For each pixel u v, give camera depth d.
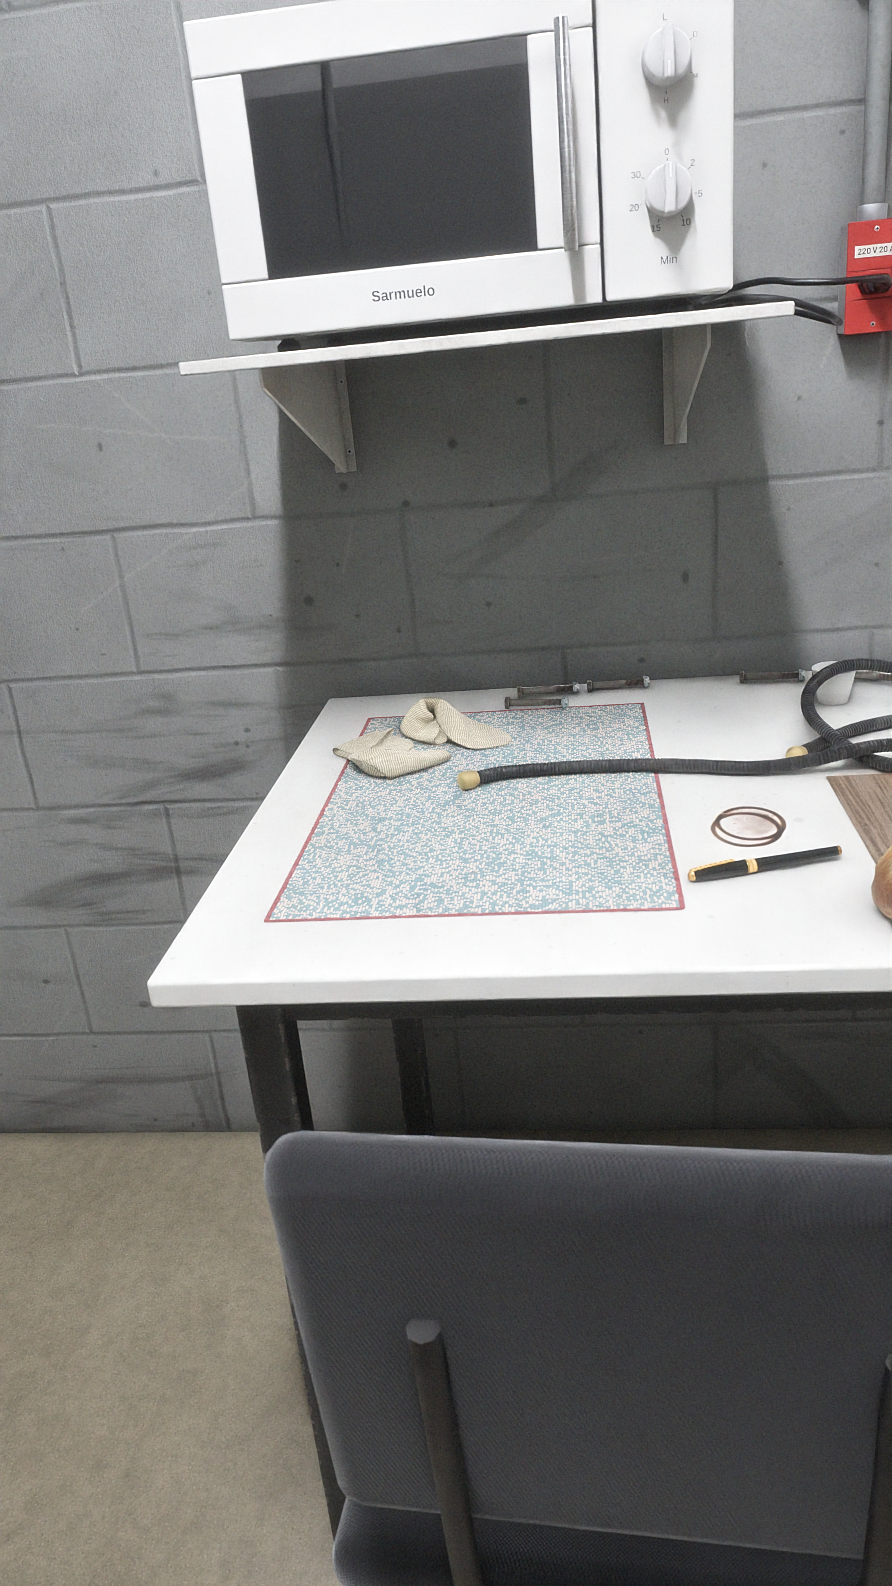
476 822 1.129
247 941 0.945
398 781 1.256
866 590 1.465
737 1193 0.507
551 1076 1.800
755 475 1.427
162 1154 1.873
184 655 1.600
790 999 0.903
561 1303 0.552
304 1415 1.387
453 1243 0.545
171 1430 1.385
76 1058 1.888
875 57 1.224
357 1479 0.653
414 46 0.957
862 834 1.022
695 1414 0.575
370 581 1.531
